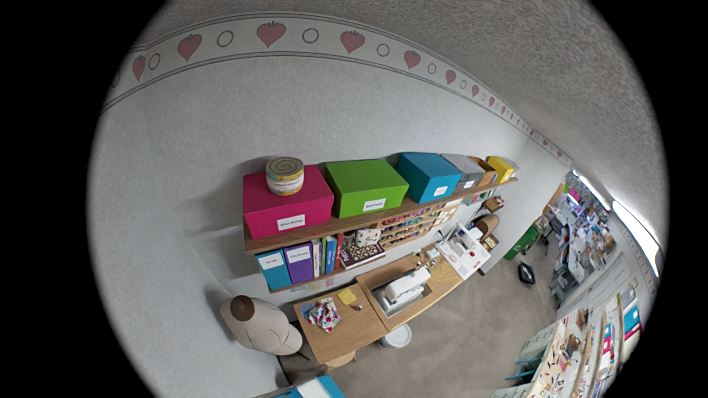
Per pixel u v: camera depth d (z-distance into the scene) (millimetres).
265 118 459
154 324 122
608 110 98
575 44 58
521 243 2884
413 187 818
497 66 374
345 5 248
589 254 2191
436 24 265
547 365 884
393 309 1457
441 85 703
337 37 394
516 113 1235
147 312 115
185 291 353
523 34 131
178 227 421
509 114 1178
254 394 414
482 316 2179
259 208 433
